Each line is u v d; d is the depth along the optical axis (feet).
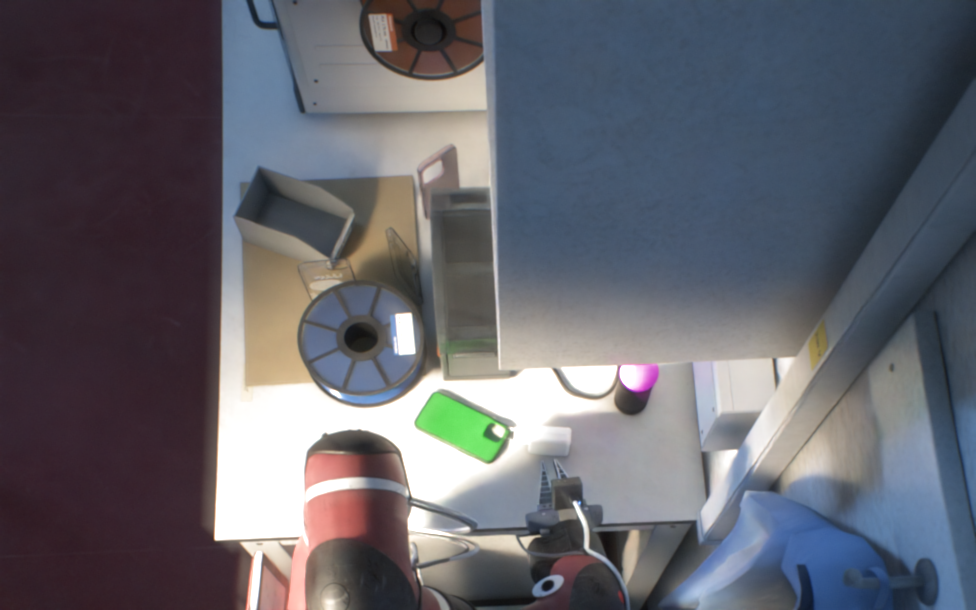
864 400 3.280
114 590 8.448
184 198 9.488
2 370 8.990
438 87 6.038
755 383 4.182
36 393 8.933
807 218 2.844
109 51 9.902
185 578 8.478
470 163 6.187
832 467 3.598
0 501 8.658
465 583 7.542
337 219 6.040
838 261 3.068
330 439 3.590
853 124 2.488
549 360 3.595
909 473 2.801
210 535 8.584
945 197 2.399
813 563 2.866
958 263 2.639
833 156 2.596
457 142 6.227
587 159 2.544
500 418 5.723
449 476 5.622
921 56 2.298
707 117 2.426
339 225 6.030
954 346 2.667
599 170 2.587
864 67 2.314
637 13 2.123
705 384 4.385
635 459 5.658
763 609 3.682
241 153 6.188
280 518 5.547
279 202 6.067
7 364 9.006
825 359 3.198
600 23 2.141
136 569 8.498
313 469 3.583
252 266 5.964
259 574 4.078
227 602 8.422
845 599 2.788
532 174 2.589
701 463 5.653
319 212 6.052
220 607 8.410
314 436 5.684
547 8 2.098
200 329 9.121
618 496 5.595
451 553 6.713
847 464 3.451
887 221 2.701
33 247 9.325
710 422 4.315
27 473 8.728
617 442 5.686
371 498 3.488
